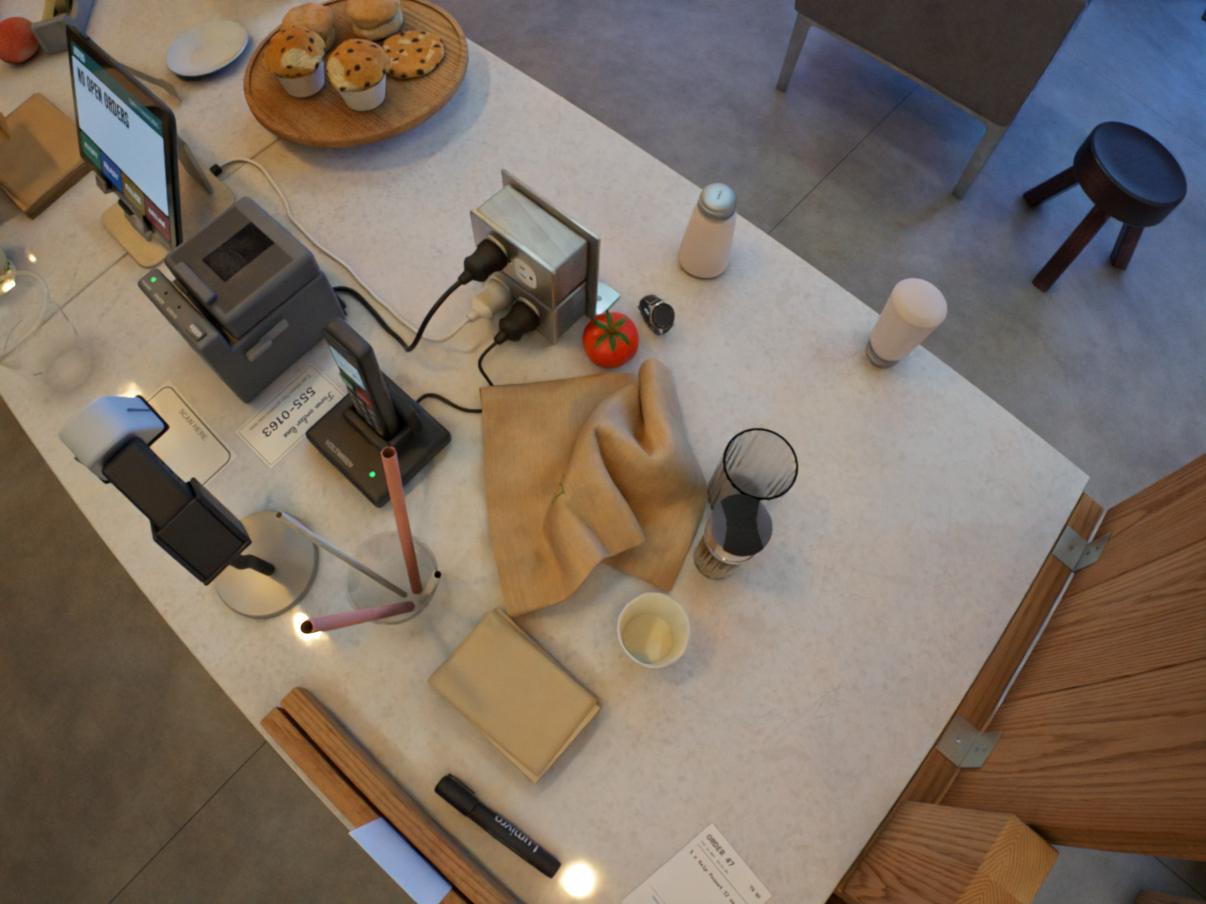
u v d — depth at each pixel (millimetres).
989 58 1687
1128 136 1738
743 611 670
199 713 1439
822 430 747
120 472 462
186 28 960
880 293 1935
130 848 1319
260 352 672
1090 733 466
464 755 610
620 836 590
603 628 659
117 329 757
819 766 618
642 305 779
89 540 1569
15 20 888
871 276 1956
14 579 1519
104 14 977
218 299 635
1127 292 1996
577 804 599
